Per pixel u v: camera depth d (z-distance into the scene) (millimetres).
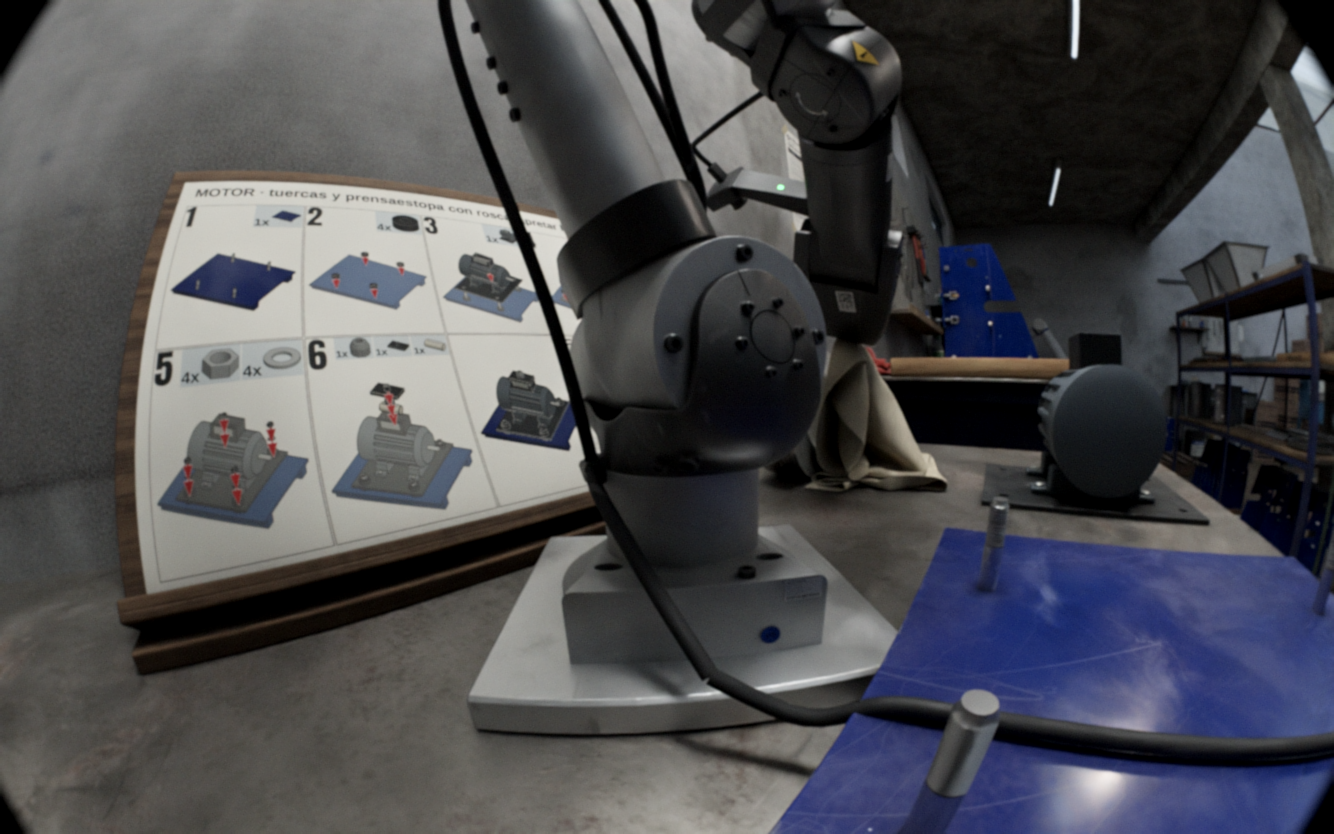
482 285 332
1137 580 111
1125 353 3755
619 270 139
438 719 120
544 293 155
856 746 80
